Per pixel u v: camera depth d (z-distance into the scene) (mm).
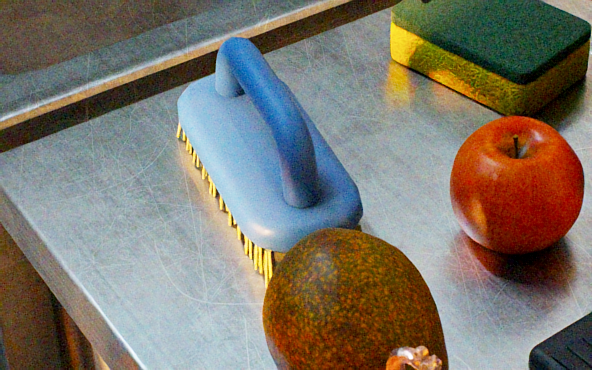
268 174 766
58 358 1000
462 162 752
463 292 752
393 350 613
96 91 886
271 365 719
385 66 894
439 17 873
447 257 771
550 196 738
